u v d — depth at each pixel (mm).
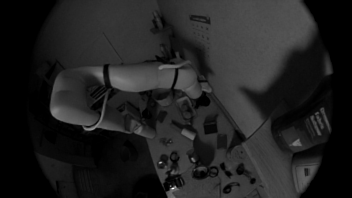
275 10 66
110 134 1702
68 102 78
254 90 298
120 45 930
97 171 1282
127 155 1434
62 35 307
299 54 69
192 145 597
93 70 131
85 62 783
